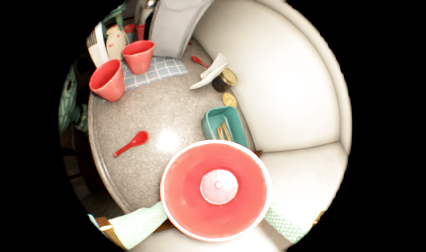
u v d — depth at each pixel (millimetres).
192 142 244
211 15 191
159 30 117
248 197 68
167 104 232
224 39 261
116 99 146
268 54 168
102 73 76
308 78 88
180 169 92
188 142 238
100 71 65
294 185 93
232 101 345
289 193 87
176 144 222
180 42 182
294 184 96
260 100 284
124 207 80
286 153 224
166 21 92
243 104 361
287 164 176
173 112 236
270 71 199
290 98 177
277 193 115
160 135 207
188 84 279
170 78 252
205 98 299
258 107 304
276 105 234
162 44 175
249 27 142
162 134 210
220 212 76
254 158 64
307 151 136
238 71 307
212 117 289
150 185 160
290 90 166
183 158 90
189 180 108
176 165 86
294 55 91
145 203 132
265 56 182
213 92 324
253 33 152
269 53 162
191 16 92
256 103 305
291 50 88
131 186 131
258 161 61
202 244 53
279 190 119
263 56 188
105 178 81
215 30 255
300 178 93
